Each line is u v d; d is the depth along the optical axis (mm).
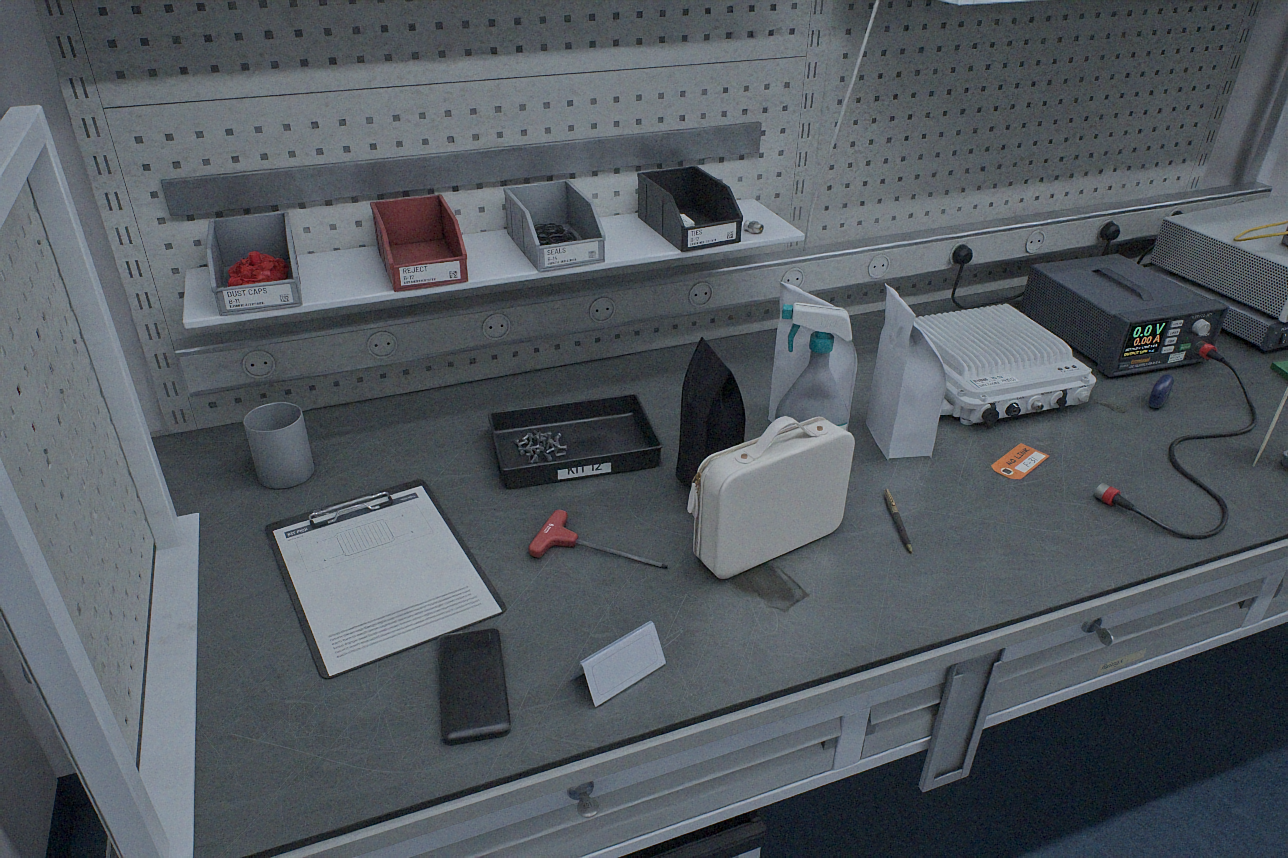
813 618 1145
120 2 1171
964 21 1622
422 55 1331
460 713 1001
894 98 1652
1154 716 2089
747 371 1664
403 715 1014
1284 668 2213
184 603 1150
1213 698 2134
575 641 1109
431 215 1430
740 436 1269
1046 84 1754
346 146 1358
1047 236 1888
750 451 1143
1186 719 2082
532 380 1630
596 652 1028
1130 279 1749
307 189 1355
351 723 1004
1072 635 1233
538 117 1436
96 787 780
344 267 1370
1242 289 1747
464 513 1313
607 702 1032
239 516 1302
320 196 1367
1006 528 1297
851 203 1730
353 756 969
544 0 1353
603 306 1593
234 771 952
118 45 1193
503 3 1335
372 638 1104
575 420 1510
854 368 1425
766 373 1659
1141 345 1631
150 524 1210
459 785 939
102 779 778
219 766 957
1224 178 2146
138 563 1117
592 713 1019
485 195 1469
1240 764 1983
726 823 1184
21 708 1705
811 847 1812
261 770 954
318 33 1269
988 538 1278
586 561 1230
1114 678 1339
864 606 1164
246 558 1228
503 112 1413
